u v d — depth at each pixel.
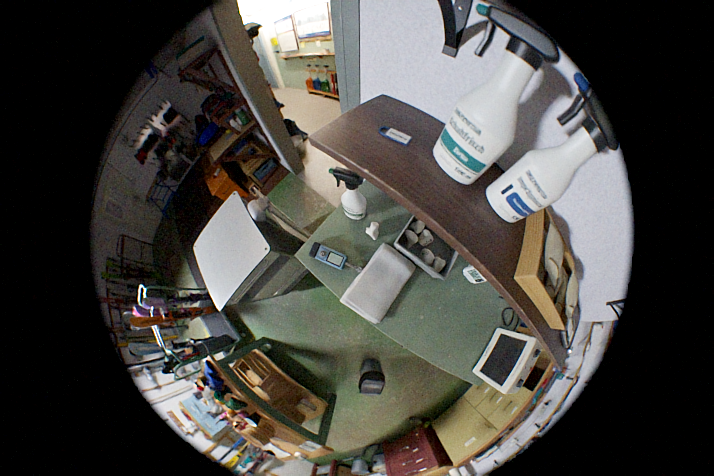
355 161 0.205
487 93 0.078
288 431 0.332
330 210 1.534
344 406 0.955
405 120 0.235
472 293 0.492
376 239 0.554
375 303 0.473
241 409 0.345
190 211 1.574
